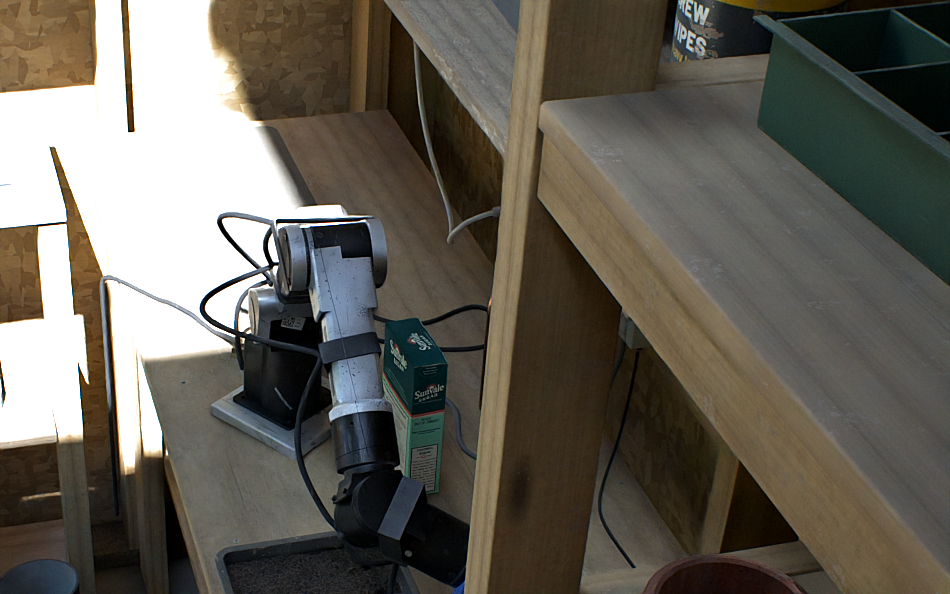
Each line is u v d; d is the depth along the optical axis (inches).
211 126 97.98
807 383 23.66
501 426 36.35
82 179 101.85
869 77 27.77
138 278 83.09
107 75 94.58
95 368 110.16
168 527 117.67
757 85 32.39
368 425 56.06
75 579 94.18
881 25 30.30
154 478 107.43
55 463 113.80
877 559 22.05
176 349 77.74
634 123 30.79
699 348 26.51
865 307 25.46
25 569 95.42
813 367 24.01
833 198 28.46
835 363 24.11
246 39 99.37
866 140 27.45
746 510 62.36
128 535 114.81
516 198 33.53
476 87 50.83
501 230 34.68
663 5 31.13
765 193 28.56
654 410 75.99
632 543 66.66
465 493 69.11
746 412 25.20
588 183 29.73
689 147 30.00
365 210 89.70
